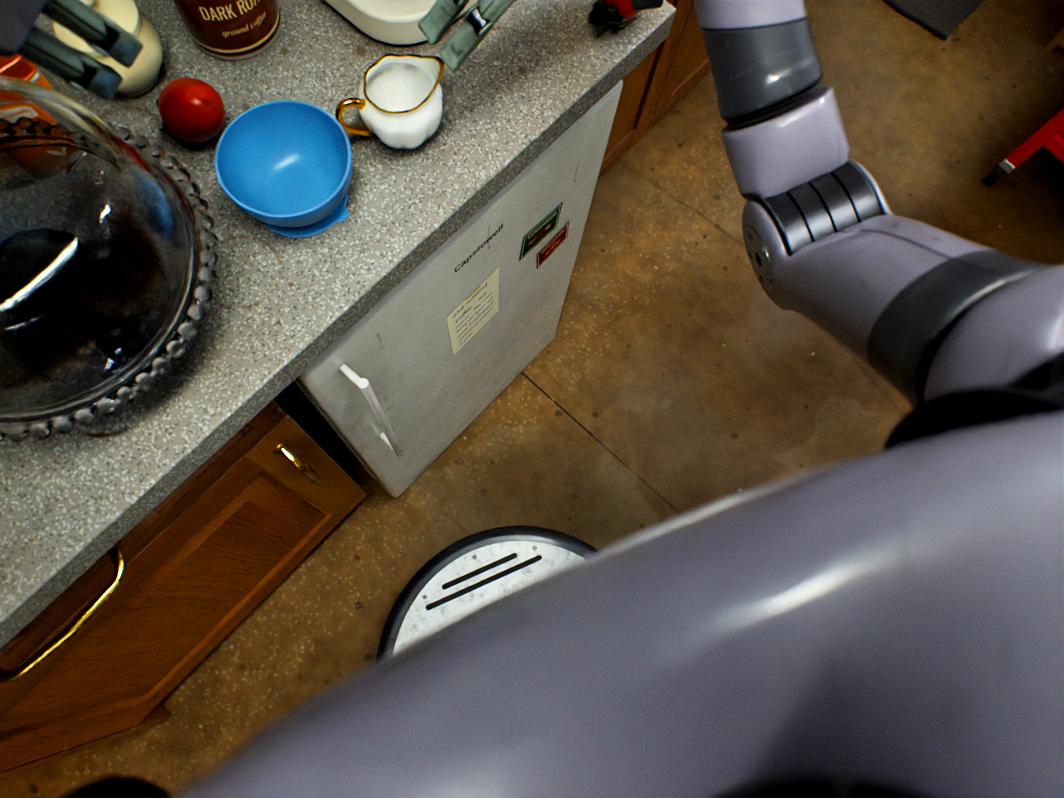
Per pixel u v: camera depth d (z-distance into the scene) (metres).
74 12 0.363
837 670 0.110
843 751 0.107
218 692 1.368
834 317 0.405
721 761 0.106
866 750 0.107
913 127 1.841
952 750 0.108
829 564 0.116
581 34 0.731
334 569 1.445
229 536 0.918
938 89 1.881
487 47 0.720
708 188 1.755
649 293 1.663
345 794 0.103
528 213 0.859
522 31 0.728
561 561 1.219
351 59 0.707
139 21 0.628
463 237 0.751
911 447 0.141
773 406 1.599
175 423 0.592
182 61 0.695
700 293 1.670
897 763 0.107
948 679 0.111
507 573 1.207
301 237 0.648
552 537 1.232
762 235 0.484
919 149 1.822
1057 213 1.789
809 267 0.433
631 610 0.116
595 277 1.668
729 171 1.772
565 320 1.632
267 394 0.625
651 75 1.461
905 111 1.855
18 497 0.568
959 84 1.890
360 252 0.647
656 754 0.106
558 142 0.780
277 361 0.612
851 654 0.111
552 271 1.143
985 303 0.280
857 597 0.114
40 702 0.813
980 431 0.141
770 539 0.121
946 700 0.110
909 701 0.110
